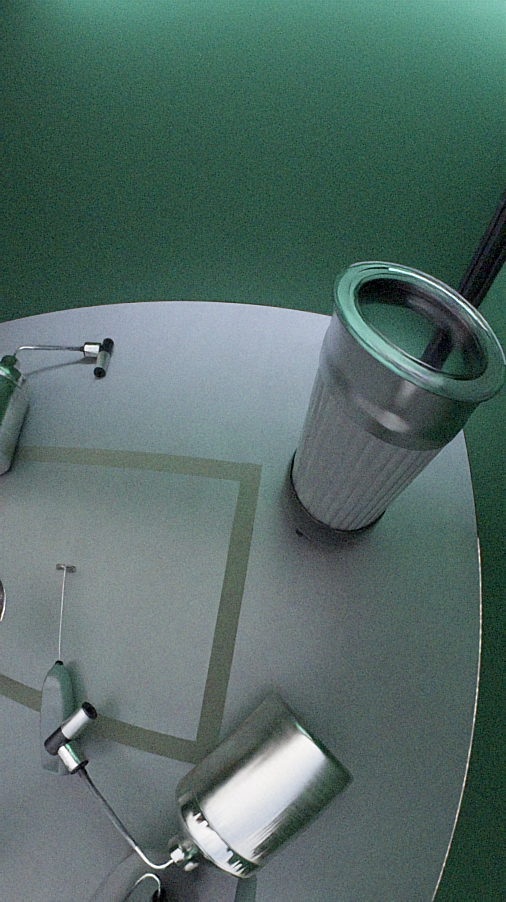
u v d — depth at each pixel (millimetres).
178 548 335
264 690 295
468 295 288
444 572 315
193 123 188
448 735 269
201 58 116
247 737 218
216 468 357
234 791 191
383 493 206
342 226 286
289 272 370
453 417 127
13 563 339
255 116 177
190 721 289
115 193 272
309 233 307
